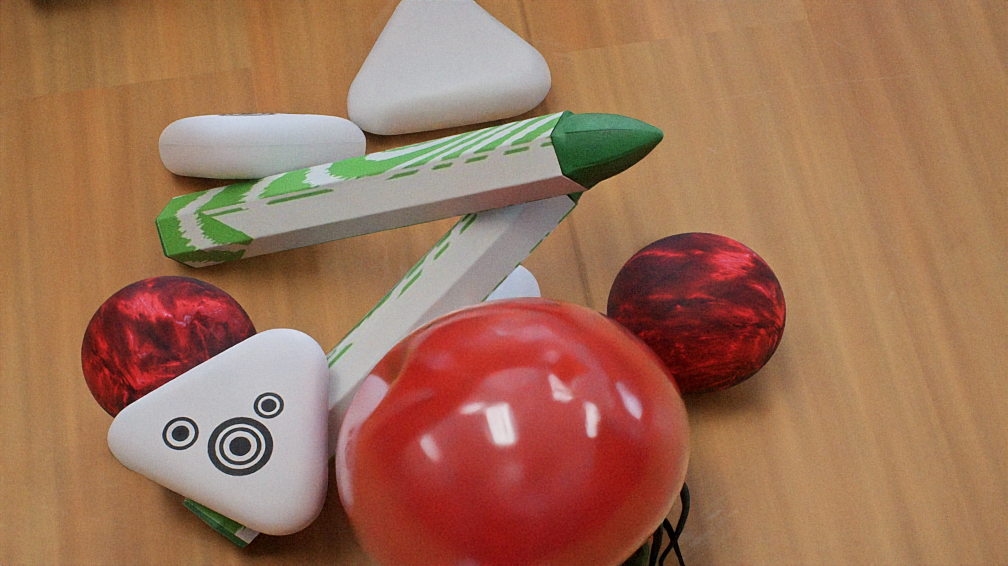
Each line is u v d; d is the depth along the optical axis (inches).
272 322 20.65
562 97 21.96
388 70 21.48
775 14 22.40
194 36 22.65
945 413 19.74
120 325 19.14
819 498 19.33
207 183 21.59
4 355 20.61
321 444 18.49
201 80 22.32
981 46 22.04
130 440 18.58
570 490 16.82
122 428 18.65
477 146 18.93
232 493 18.28
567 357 17.16
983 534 19.06
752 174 21.31
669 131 21.65
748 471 19.52
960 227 20.84
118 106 22.19
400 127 21.46
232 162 20.14
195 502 18.89
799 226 20.95
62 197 21.59
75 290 20.97
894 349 20.14
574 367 17.12
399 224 19.67
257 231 20.12
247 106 22.10
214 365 18.68
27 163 21.85
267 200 20.01
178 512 19.59
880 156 21.35
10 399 20.33
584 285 20.70
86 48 22.63
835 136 21.51
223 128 20.21
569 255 20.90
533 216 19.48
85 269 21.10
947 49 22.04
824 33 22.23
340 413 19.06
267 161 20.21
